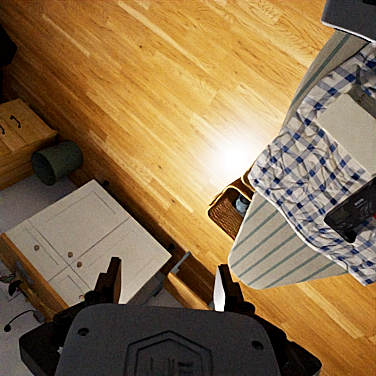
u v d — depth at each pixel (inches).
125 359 5.59
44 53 88.42
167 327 6.32
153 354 5.75
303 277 26.59
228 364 5.55
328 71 19.18
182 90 66.78
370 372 67.36
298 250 25.81
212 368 5.49
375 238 21.58
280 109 56.17
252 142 62.16
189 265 89.24
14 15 89.31
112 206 88.07
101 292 8.20
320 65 19.31
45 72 91.69
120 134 83.76
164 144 76.09
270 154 23.73
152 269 80.51
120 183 92.37
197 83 63.96
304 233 24.77
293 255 26.30
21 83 101.40
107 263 77.76
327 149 21.13
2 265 79.05
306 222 24.29
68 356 5.71
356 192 20.66
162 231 90.09
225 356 5.71
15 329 75.00
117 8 67.71
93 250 78.24
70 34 79.32
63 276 71.90
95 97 83.54
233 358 5.68
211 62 60.26
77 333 6.20
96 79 80.54
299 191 23.58
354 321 64.71
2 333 73.56
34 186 102.30
